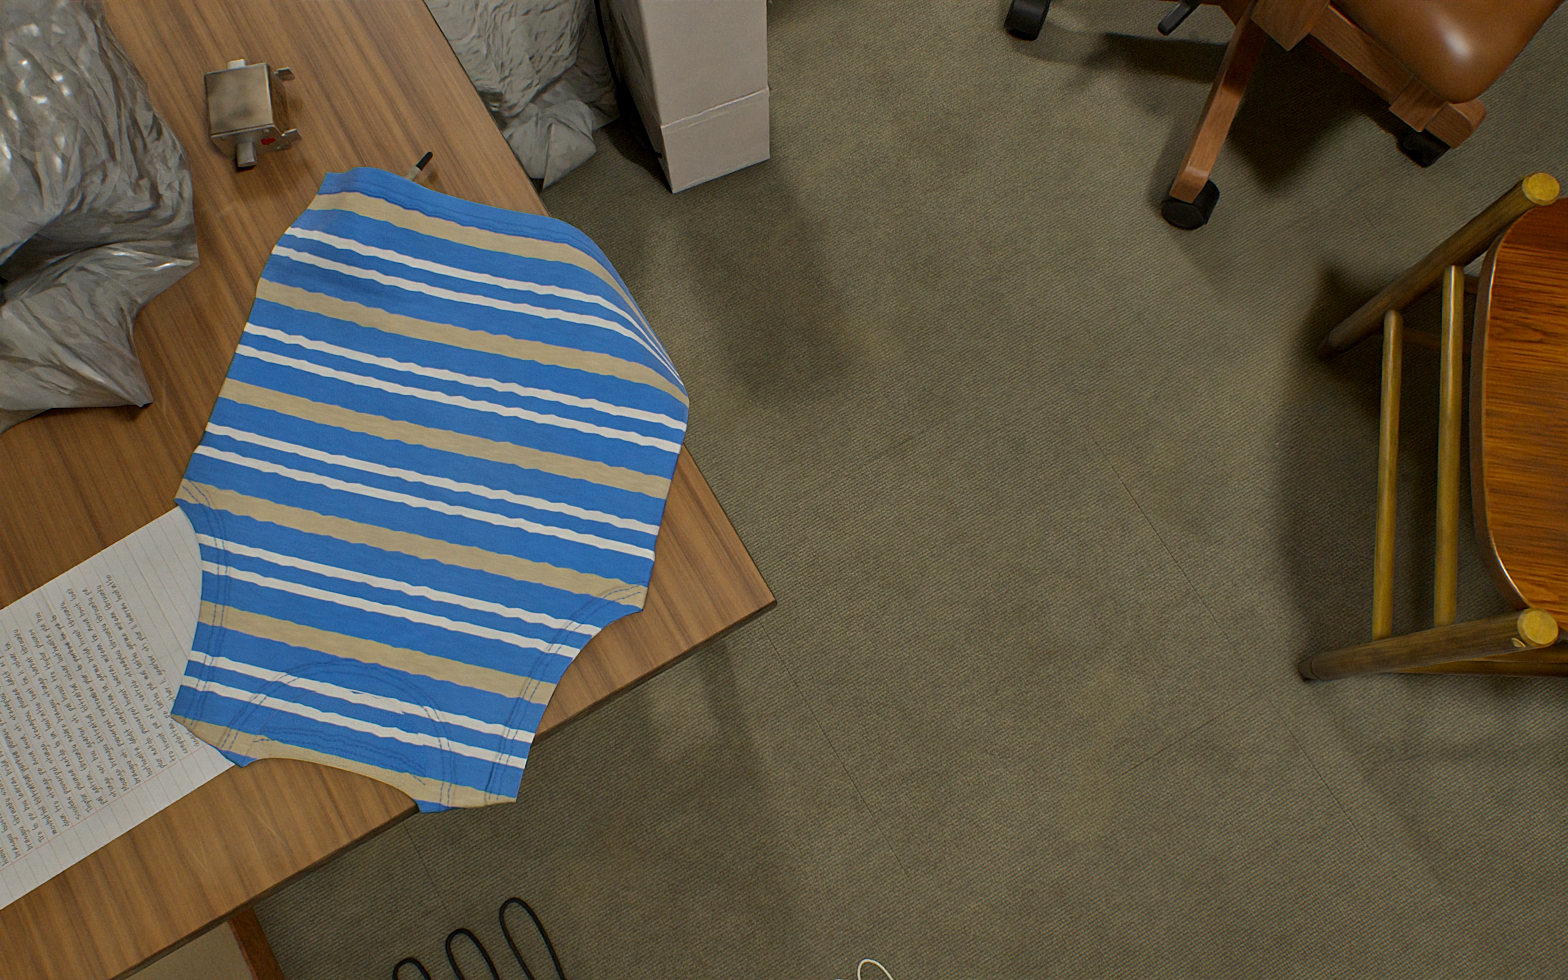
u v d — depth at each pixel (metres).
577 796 1.395
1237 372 1.512
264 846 0.691
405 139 0.796
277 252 0.763
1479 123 1.462
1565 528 1.015
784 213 1.565
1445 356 1.194
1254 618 1.440
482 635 0.715
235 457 0.741
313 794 0.698
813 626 1.440
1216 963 1.350
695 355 1.520
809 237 1.557
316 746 0.702
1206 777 1.397
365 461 0.740
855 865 1.376
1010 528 1.467
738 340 1.525
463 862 1.379
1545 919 1.360
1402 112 1.192
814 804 1.392
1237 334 1.524
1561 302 1.062
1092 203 1.567
